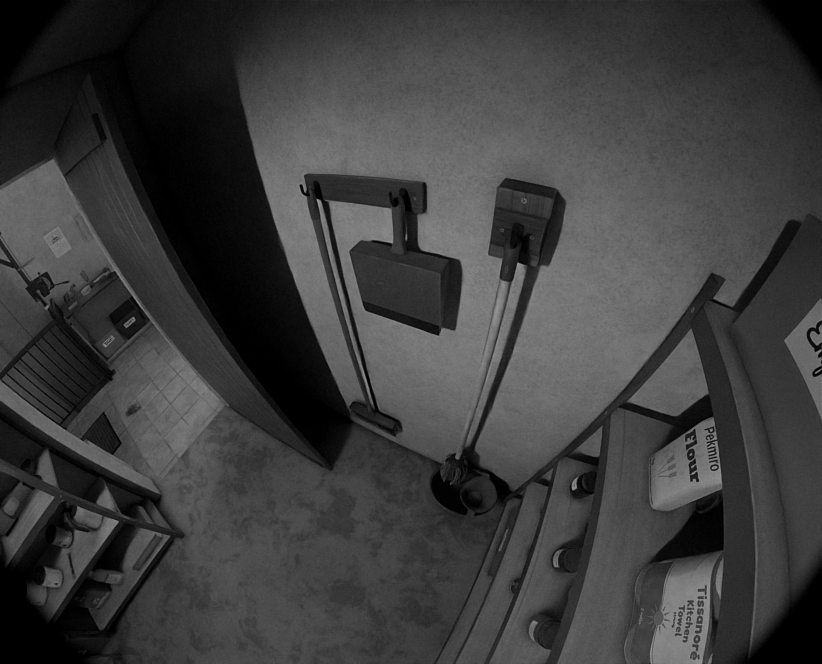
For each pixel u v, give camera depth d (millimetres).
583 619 309
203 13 417
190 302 647
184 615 891
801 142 160
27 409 667
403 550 1334
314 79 488
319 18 382
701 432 375
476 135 452
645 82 263
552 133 390
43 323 1700
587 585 355
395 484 1626
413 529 1423
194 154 835
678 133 283
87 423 1734
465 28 326
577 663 250
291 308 1233
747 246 307
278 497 1537
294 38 428
